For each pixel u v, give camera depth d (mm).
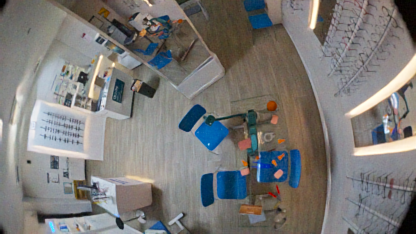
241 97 2365
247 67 2435
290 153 1342
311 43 1416
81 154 3125
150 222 2556
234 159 2181
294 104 1940
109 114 3068
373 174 370
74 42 4061
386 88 300
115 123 3836
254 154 1116
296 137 1828
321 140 1622
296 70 2013
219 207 2073
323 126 1615
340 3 360
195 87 2563
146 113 3278
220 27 2949
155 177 2755
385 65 232
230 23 2854
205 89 2712
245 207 1248
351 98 763
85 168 4391
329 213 1130
